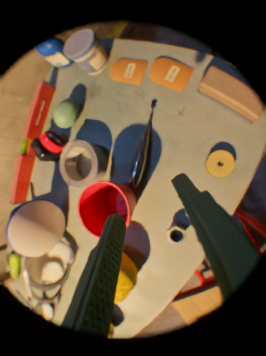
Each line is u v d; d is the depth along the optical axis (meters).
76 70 0.362
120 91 0.320
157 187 0.303
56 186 0.408
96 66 0.311
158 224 0.307
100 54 0.290
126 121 0.319
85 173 0.368
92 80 0.345
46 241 0.333
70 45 0.267
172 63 0.267
